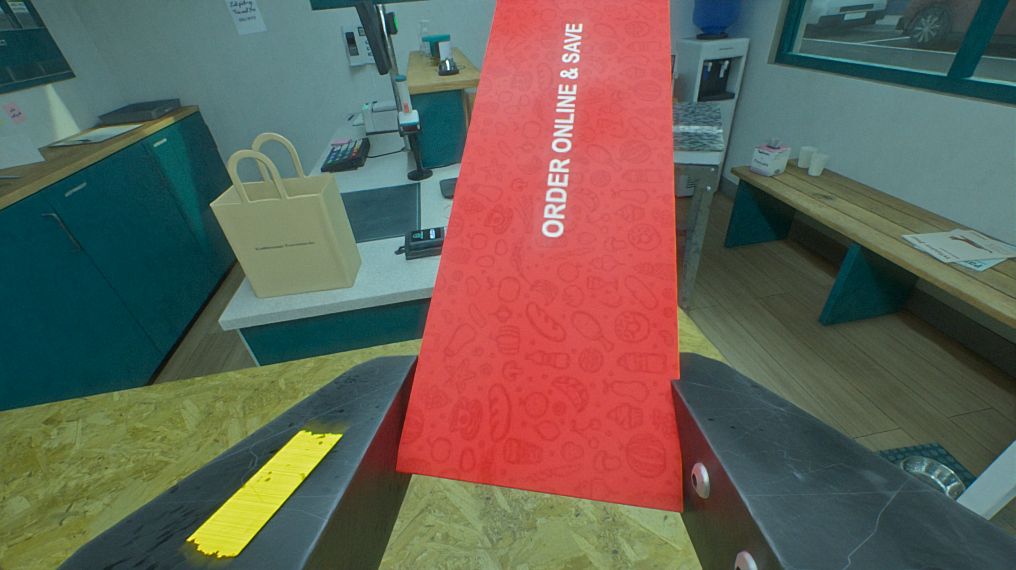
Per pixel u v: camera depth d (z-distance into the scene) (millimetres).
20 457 617
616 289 106
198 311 2284
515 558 458
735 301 2057
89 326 1552
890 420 1466
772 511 61
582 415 94
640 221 113
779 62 2465
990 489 776
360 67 2535
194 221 2282
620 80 135
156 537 61
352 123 2415
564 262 110
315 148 2739
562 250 112
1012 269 1377
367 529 77
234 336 2123
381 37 1678
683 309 1935
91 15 2196
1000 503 778
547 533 477
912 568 53
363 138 1962
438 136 1626
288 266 957
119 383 1640
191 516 64
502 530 483
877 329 1831
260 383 704
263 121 2602
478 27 2528
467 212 119
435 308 108
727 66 2692
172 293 2019
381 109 2128
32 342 1342
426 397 99
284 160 2746
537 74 139
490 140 129
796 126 2360
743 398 88
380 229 1249
